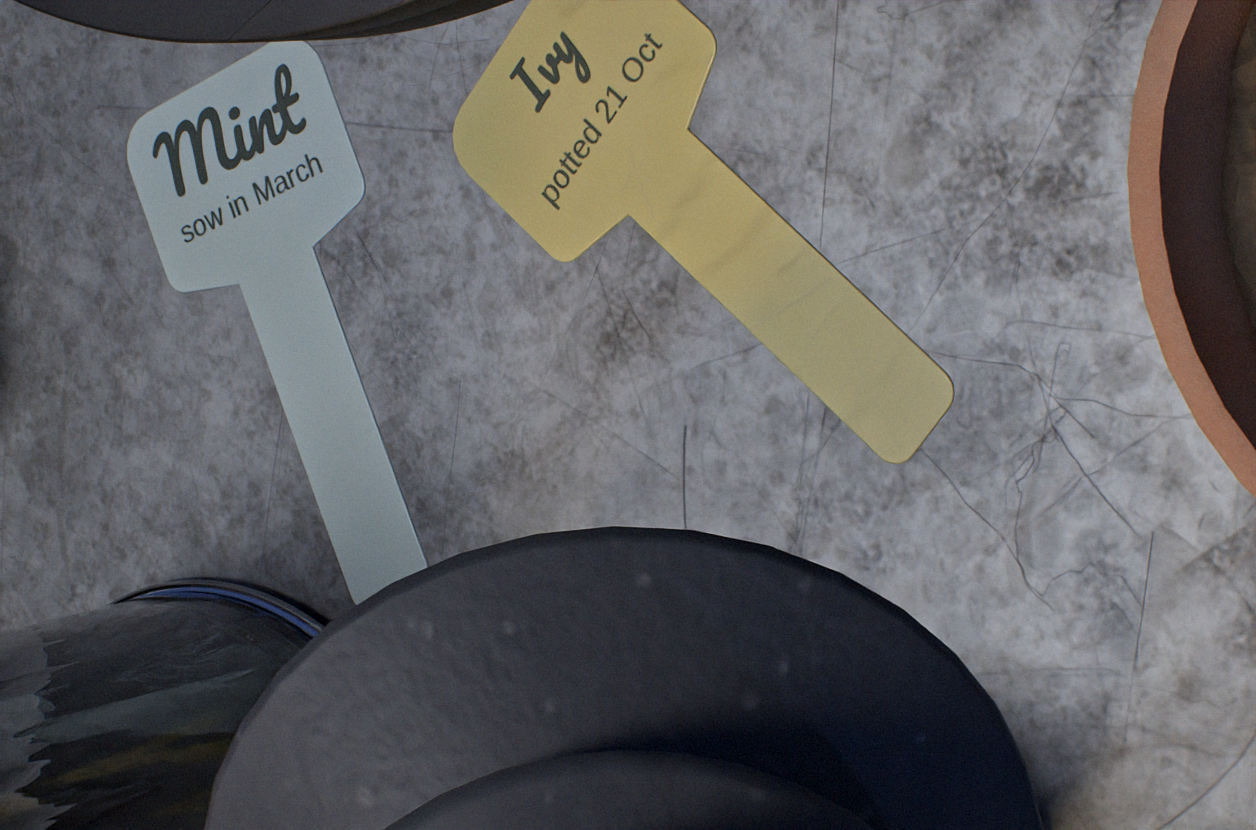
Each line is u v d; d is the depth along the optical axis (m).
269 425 0.558
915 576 0.493
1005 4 0.472
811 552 0.503
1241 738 0.467
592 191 0.515
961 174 0.480
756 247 0.500
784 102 0.495
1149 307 0.368
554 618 0.088
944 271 0.484
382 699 0.089
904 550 0.494
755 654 0.088
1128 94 0.464
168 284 0.566
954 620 0.491
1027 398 0.479
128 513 0.578
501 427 0.531
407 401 0.541
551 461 0.527
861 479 0.496
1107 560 0.475
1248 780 0.467
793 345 0.499
